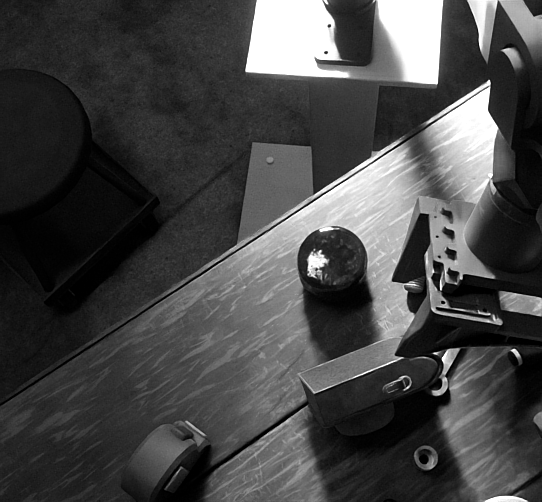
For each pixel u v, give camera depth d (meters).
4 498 0.730
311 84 1.077
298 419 0.734
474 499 0.695
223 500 0.713
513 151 0.473
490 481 0.699
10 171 1.401
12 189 1.390
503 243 0.507
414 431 0.721
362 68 0.936
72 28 2.038
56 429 0.750
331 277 0.728
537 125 0.424
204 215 1.811
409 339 0.558
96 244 1.693
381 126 1.855
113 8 2.050
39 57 2.014
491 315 0.520
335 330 0.761
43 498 0.727
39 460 0.740
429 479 0.704
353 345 0.754
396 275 0.633
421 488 0.702
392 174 0.816
